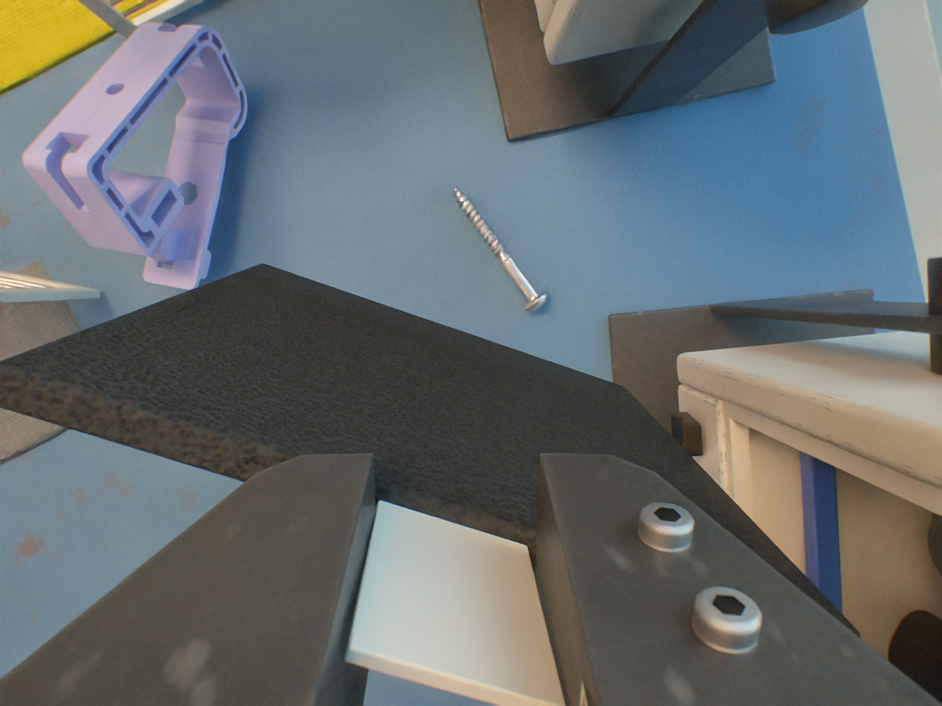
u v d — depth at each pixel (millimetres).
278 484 90
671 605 69
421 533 98
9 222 304
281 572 73
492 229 308
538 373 224
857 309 209
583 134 305
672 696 58
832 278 313
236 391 119
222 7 298
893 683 60
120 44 298
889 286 314
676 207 309
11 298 244
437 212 307
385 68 301
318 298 217
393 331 209
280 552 76
